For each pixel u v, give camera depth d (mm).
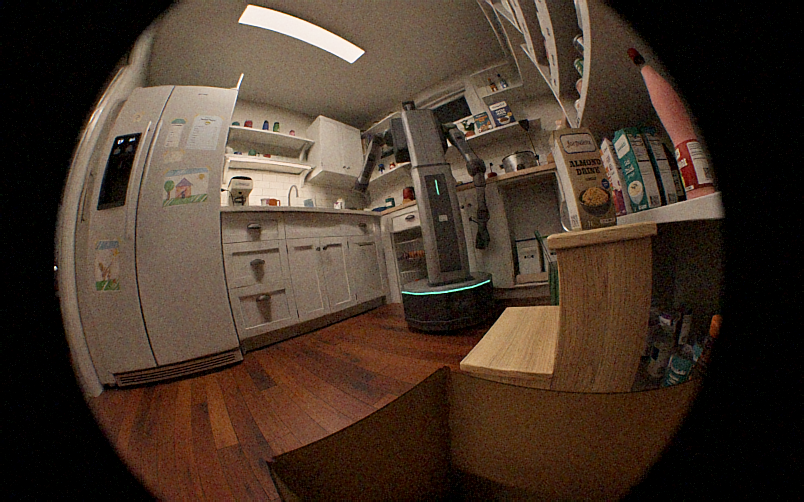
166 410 294
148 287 492
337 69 1483
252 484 184
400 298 2009
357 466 108
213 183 797
